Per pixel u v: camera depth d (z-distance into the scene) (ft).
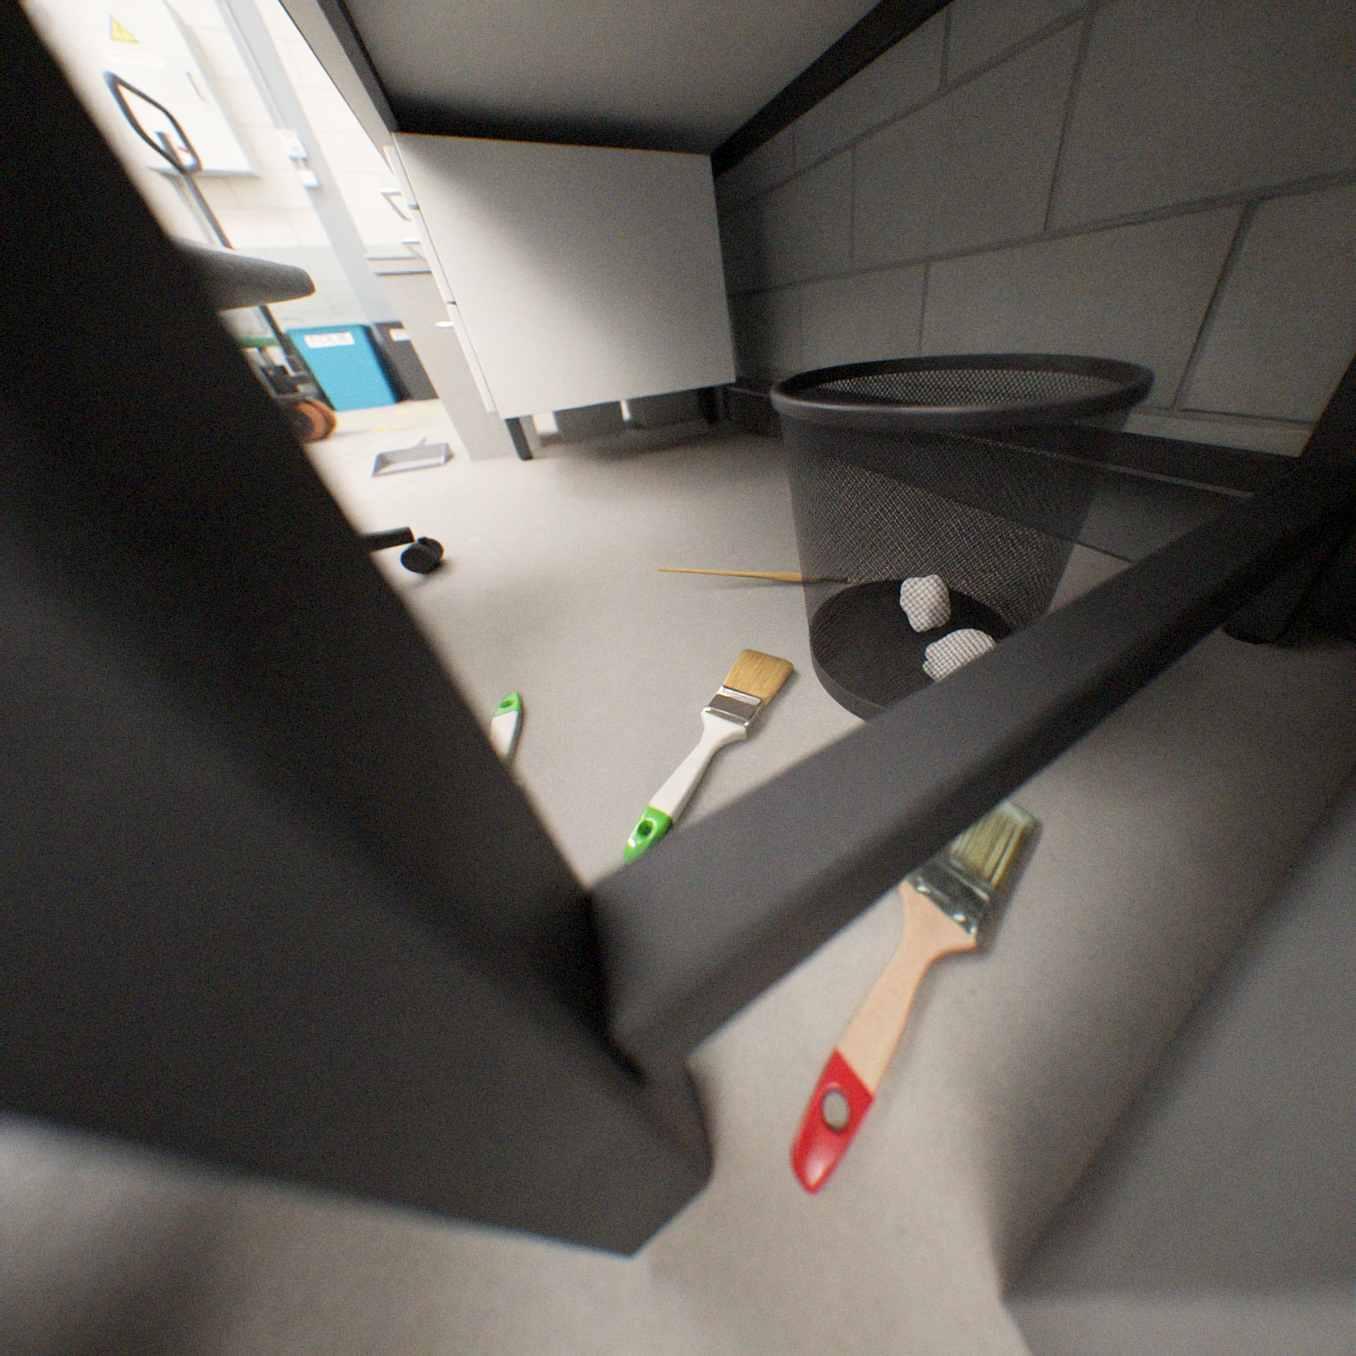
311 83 8.578
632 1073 0.383
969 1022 0.749
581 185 2.744
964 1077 0.696
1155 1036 0.717
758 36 2.064
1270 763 1.097
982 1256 0.565
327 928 0.165
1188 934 0.825
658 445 4.564
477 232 2.597
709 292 3.367
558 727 1.388
